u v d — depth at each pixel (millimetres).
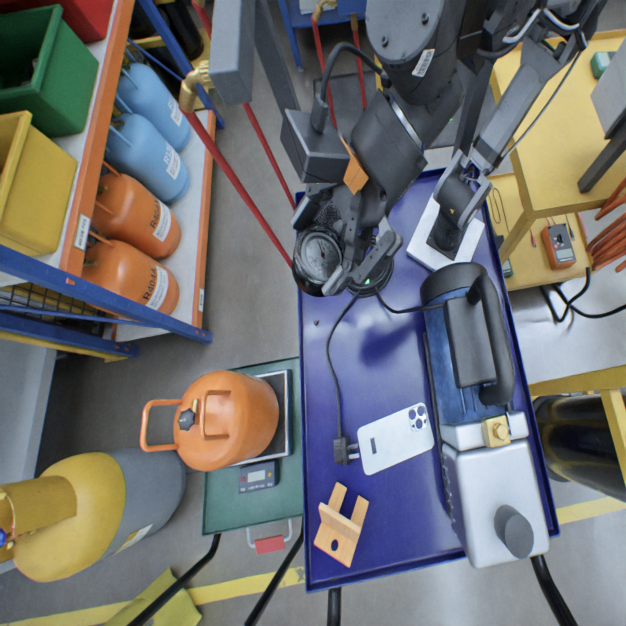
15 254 680
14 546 772
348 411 572
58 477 851
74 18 960
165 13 1574
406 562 505
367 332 614
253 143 1743
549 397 1015
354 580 485
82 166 884
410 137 240
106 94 978
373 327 617
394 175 256
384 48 182
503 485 388
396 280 644
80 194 857
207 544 1199
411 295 635
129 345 1373
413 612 1132
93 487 880
